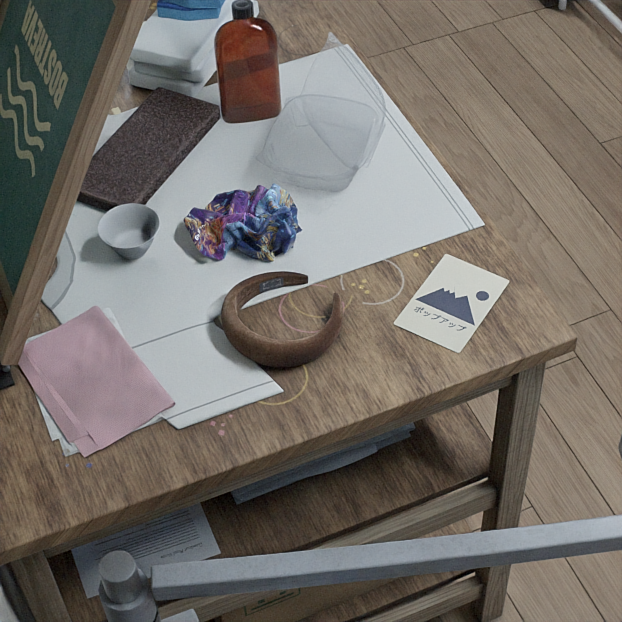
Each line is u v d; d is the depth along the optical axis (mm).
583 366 2686
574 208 2991
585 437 2568
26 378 1701
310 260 1815
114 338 1721
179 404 1659
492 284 1771
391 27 3473
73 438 1627
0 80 1756
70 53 1548
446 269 1792
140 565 1919
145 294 1787
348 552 1304
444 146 3148
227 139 1990
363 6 3542
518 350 1697
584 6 3513
